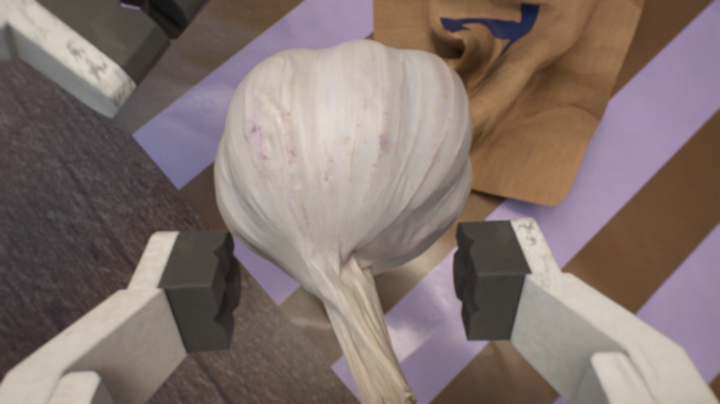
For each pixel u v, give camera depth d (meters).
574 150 0.213
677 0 0.261
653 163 0.236
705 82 0.247
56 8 0.076
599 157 0.238
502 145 0.230
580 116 0.227
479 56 0.227
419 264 0.226
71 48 0.076
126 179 0.241
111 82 0.079
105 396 0.073
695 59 0.251
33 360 0.075
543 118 0.231
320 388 0.213
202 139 0.245
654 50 0.253
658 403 0.066
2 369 0.218
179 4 0.085
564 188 0.207
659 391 0.067
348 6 0.264
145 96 0.252
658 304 0.219
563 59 0.251
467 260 0.099
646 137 0.240
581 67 0.249
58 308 0.225
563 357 0.086
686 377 0.069
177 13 0.088
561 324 0.083
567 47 0.217
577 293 0.083
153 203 0.237
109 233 0.234
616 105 0.245
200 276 0.089
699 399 0.066
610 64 0.248
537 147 0.220
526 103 0.242
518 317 0.093
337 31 0.260
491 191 0.224
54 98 0.254
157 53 0.085
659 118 0.243
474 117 0.210
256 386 0.214
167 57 0.258
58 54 0.076
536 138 0.223
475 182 0.228
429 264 0.226
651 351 0.072
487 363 0.213
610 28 0.246
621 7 0.240
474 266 0.090
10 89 0.256
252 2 0.266
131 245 0.232
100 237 0.233
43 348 0.077
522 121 0.236
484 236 0.096
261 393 0.213
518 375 0.212
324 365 0.215
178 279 0.089
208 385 0.214
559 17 0.216
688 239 0.226
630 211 0.230
